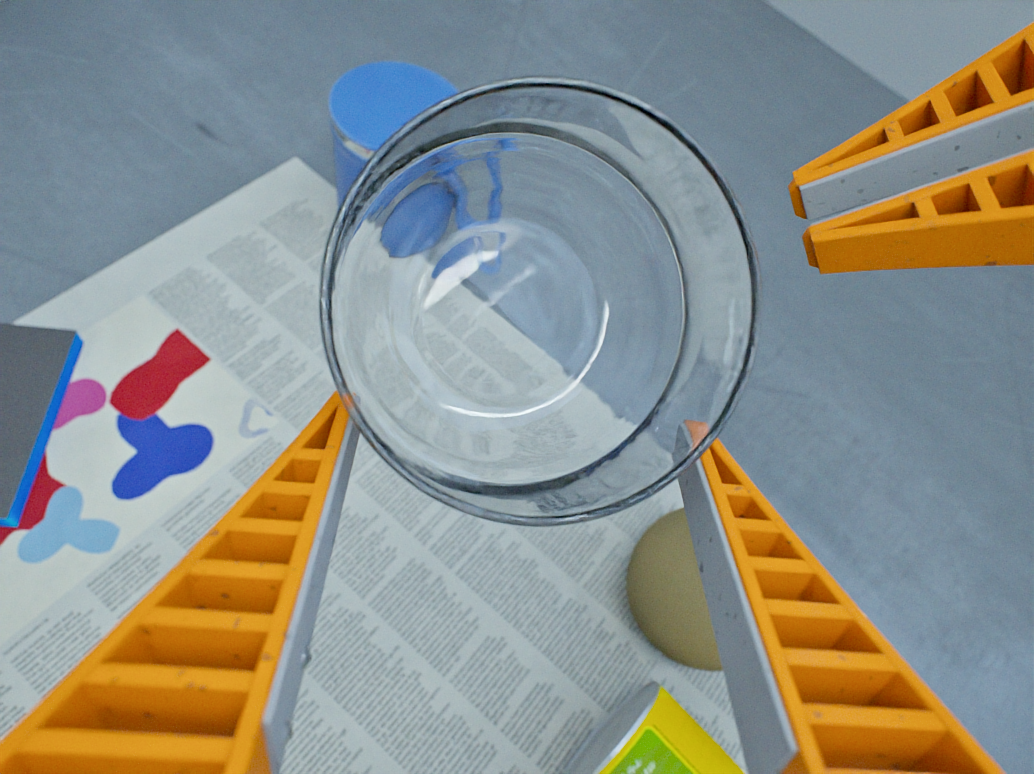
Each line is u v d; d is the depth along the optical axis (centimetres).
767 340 54.8
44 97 53.8
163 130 54.3
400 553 41.8
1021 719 43.7
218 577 10.5
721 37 73.7
